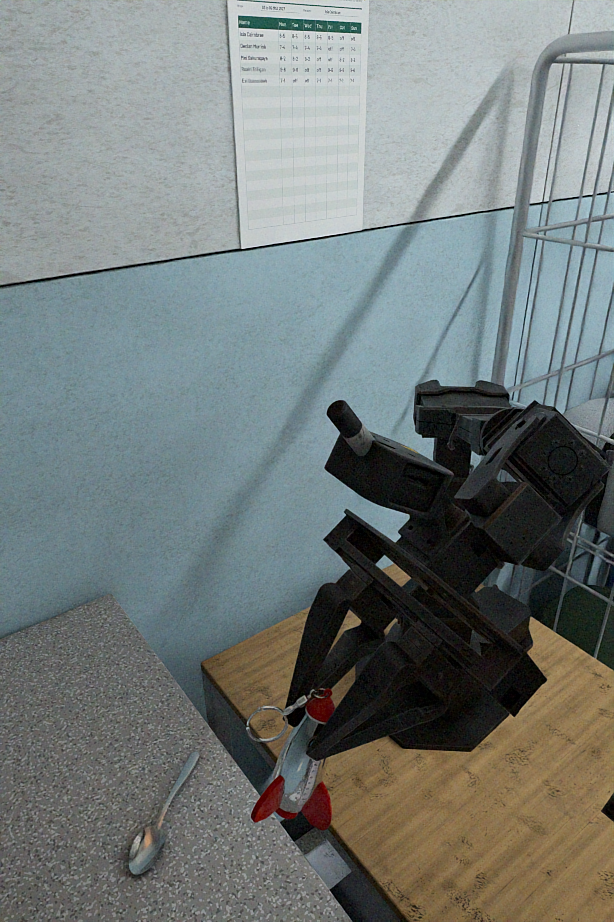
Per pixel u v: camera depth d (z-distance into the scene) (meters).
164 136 0.752
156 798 0.661
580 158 1.211
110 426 0.852
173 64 0.728
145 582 0.986
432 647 0.327
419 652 0.329
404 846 0.724
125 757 0.703
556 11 1.036
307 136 0.857
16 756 0.706
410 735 0.839
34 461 0.809
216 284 0.865
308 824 1.544
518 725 0.861
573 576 1.931
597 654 1.328
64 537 0.875
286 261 0.916
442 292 1.129
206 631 1.104
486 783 0.789
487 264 1.170
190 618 1.070
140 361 0.842
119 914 0.568
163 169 0.766
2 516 0.812
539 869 0.701
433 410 0.633
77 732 0.732
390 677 0.323
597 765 0.808
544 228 1.153
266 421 1.005
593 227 1.319
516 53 1.020
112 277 0.779
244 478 1.023
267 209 0.863
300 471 1.091
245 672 0.946
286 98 0.820
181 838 0.625
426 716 0.347
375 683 0.329
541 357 1.387
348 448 0.312
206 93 0.762
